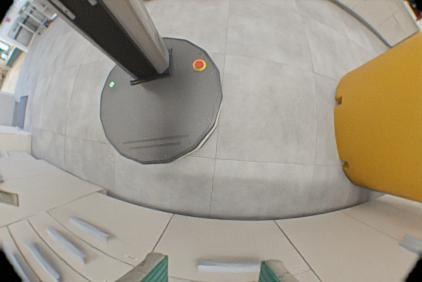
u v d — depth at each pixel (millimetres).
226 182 713
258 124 727
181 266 288
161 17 772
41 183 388
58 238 170
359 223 386
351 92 569
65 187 500
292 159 716
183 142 465
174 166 719
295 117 727
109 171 720
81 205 425
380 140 366
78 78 758
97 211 439
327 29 763
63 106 748
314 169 711
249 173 715
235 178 714
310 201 700
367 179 497
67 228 250
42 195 311
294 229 492
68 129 739
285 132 723
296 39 754
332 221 491
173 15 771
